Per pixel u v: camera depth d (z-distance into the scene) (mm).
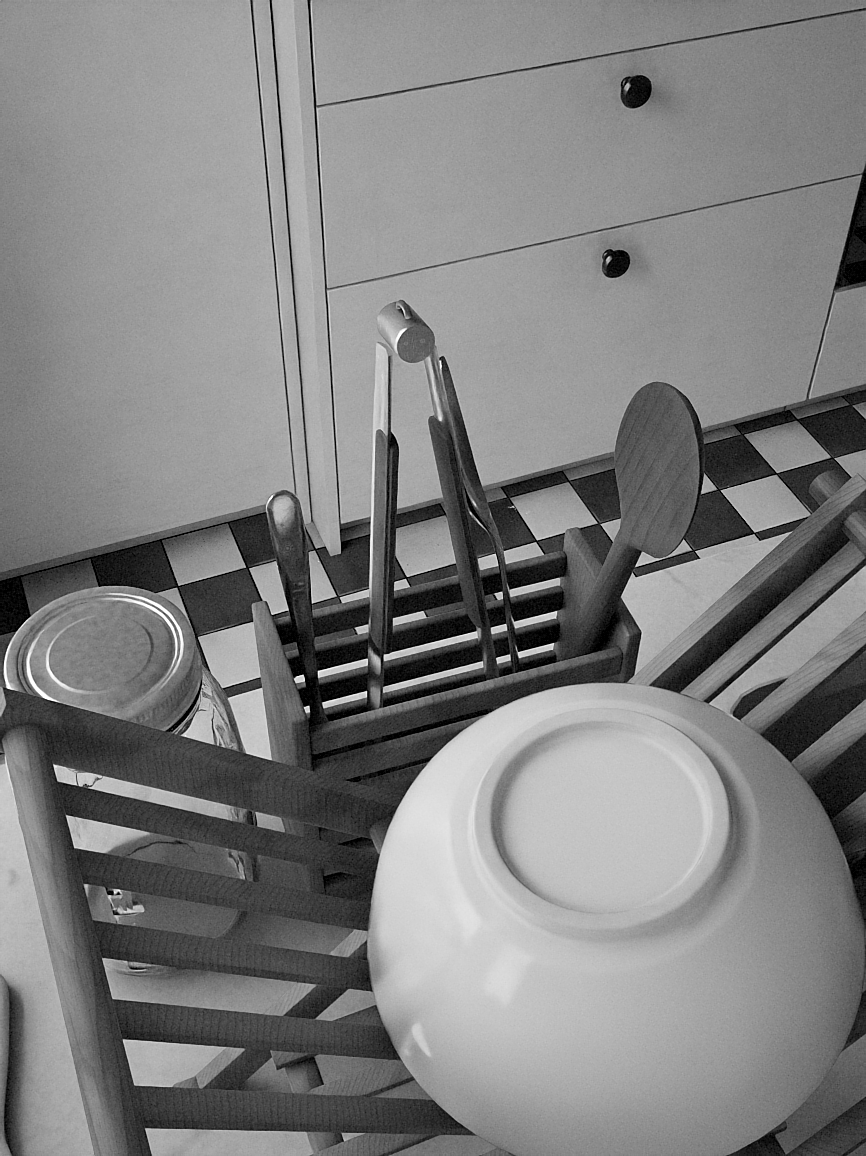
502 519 2144
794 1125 568
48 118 1547
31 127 1547
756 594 471
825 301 2118
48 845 363
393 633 607
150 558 2077
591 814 376
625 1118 354
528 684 562
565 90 1683
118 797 401
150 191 1655
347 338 1813
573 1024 350
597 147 1759
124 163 1618
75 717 404
